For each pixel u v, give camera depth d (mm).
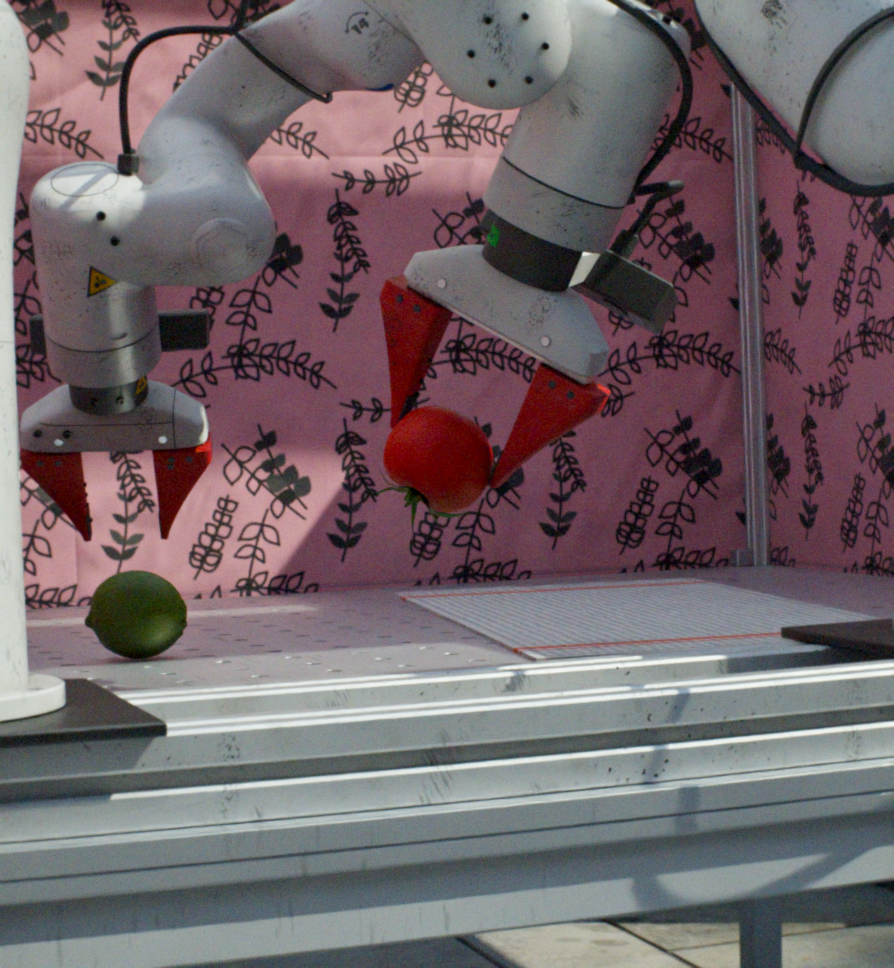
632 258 2269
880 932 3650
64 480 1479
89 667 1518
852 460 2139
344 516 2166
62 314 1378
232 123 1434
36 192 1353
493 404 2218
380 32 1317
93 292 1363
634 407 2272
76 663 1548
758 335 2300
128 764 873
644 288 1267
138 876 863
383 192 2175
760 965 2284
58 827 864
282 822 891
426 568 2196
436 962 3581
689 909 3899
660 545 2285
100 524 2082
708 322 2301
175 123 1415
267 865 881
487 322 1219
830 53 1031
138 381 1431
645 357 2276
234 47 1399
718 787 950
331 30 1319
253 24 1382
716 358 2304
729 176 2307
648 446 2278
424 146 2189
